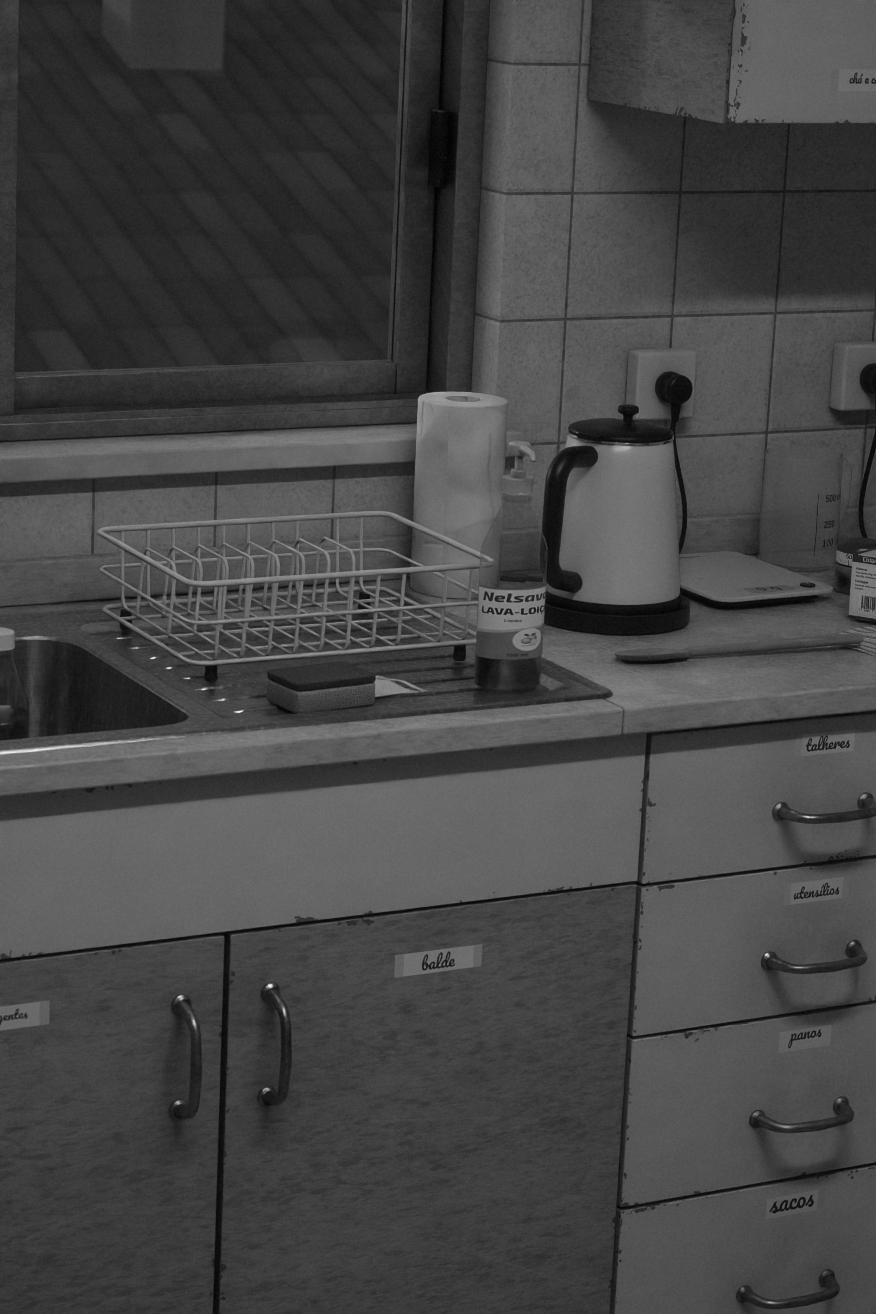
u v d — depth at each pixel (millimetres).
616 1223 3469
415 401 3853
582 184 3818
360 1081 3262
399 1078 3283
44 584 3594
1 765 2975
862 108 3593
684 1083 3456
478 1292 3395
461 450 3677
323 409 3798
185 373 3753
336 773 3162
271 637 3322
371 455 3745
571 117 3789
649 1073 3431
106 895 3076
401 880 3227
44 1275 3145
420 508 3718
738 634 3613
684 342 3937
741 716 3349
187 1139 3184
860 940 3522
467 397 3735
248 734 3116
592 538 3578
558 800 3292
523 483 3281
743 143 3908
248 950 3164
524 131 3765
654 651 3492
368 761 3176
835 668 3481
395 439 3756
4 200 3560
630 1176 3452
